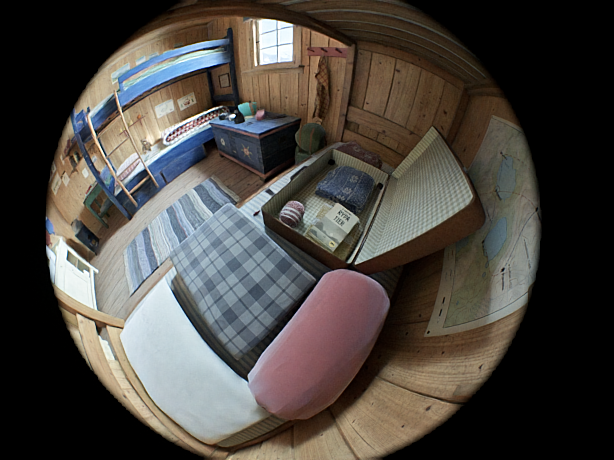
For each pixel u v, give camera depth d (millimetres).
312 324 264
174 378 175
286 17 179
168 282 463
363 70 617
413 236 292
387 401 117
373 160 869
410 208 383
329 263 494
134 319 264
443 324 167
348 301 269
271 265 436
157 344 229
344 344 216
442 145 318
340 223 546
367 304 262
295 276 416
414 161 547
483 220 97
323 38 530
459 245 258
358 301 264
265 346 374
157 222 1120
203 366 237
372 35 250
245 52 911
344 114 912
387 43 277
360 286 284
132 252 916
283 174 856
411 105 591
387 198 585
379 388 176
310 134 1054
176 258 438
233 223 514
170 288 449
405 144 765
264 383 190
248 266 431
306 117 1242
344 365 196
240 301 371
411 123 682
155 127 1313
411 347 215
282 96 1204
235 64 1106
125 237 1008
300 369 197
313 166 734
